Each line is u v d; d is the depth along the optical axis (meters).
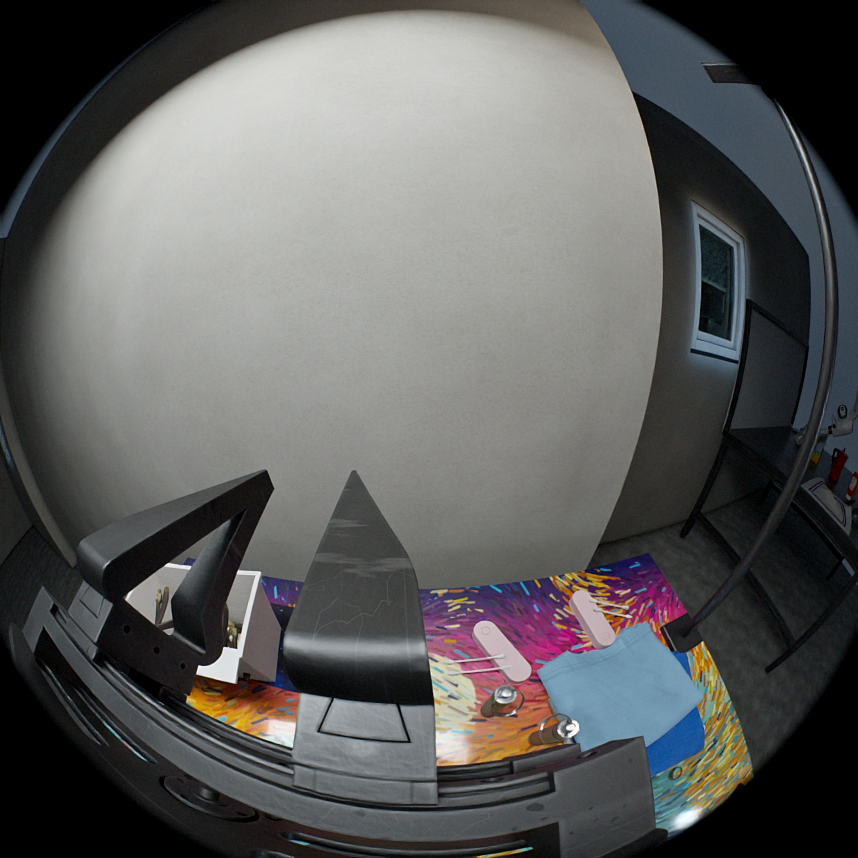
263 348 0.350
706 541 1.195
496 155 0.247
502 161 0.251
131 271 0.261
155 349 0.331
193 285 0.298
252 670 0.183
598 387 0.385
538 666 0.244
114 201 0.175
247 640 0.186
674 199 0.629
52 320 0.233
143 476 0.442
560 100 0.186
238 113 0.171
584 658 0.233
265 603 0.256
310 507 0.465
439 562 0.529
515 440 0.418
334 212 0.279
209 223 0.260
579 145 0.226
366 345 0.356
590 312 0.338
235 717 0.151
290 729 0.160
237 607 0.262
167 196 0.217
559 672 0.217
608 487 0.467
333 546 0.051
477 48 0.139
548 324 0.347
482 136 0.233
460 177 0.264
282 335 0.344
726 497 1.389
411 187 0.270
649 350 0.358
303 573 0.548
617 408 0.400
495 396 0.389
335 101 0.194
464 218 0.289
